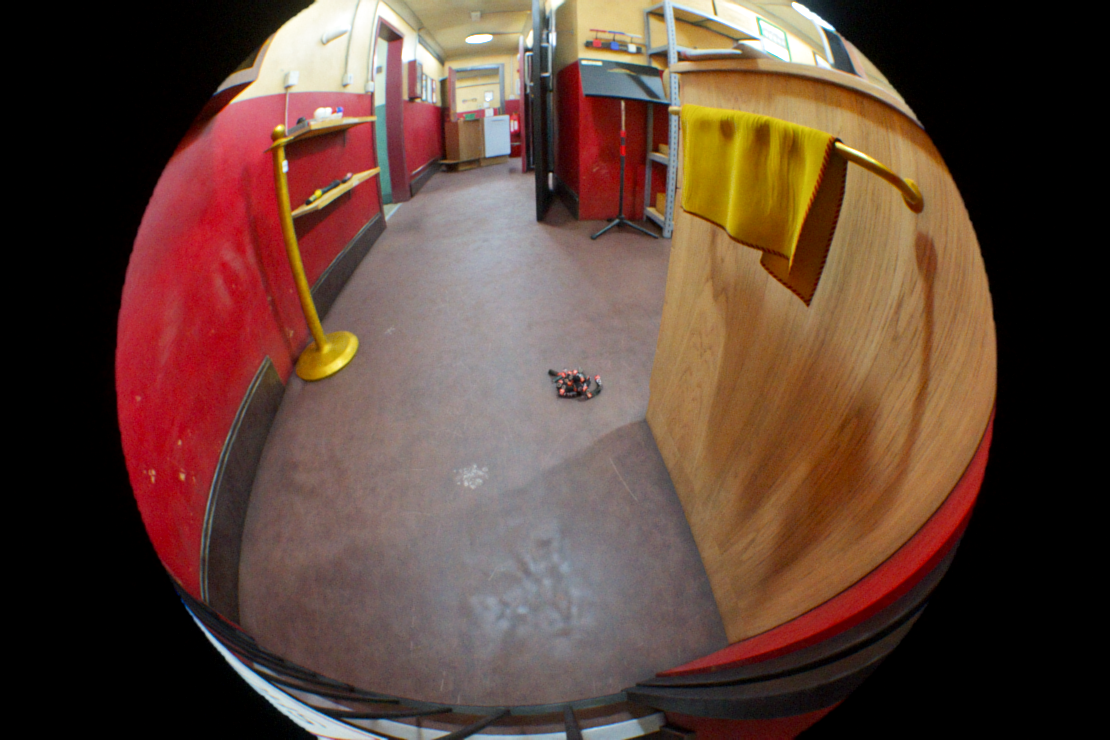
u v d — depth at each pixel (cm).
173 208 28.3
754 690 9.9
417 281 164.2
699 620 53.8
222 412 65.4
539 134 186.2
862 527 23.4
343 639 46.1
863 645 5.2
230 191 58.3
